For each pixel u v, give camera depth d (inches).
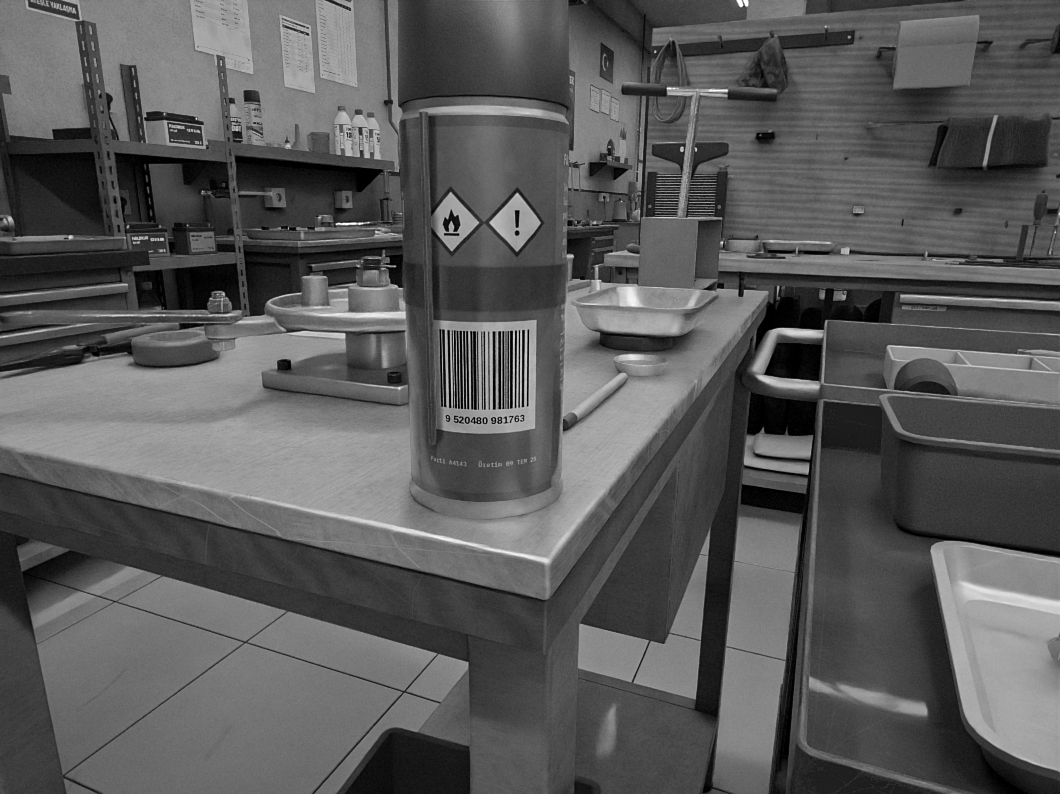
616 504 12.69
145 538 12.92
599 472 12.77
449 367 10.29
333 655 64.50
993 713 11.49
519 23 9.15
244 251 102.17
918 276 76.97
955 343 39.57
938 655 13.05
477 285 9.86
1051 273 72.25
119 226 80.31
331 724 55.89
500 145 9.43
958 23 81.28
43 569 79.17
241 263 97.68
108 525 13.26
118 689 59.68
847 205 95.44
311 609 13.55
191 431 14.85
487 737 12.31
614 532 13.05
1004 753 9.44
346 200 143.09
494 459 10.59
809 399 28.13
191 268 108.31
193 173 107.58
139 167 100.78
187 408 16.54
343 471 12.69
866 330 41.19
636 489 14.40
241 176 118.58
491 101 9.32
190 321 16.36
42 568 79.38
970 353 33.76
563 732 12.55
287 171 128.37
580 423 15.70
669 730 46.33
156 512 12.62
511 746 12.14
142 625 68.80
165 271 106.96
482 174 9.50
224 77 91.46
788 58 94.00
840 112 93.15
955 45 81.50
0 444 13.98
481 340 10.10
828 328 41.97
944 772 10.31
